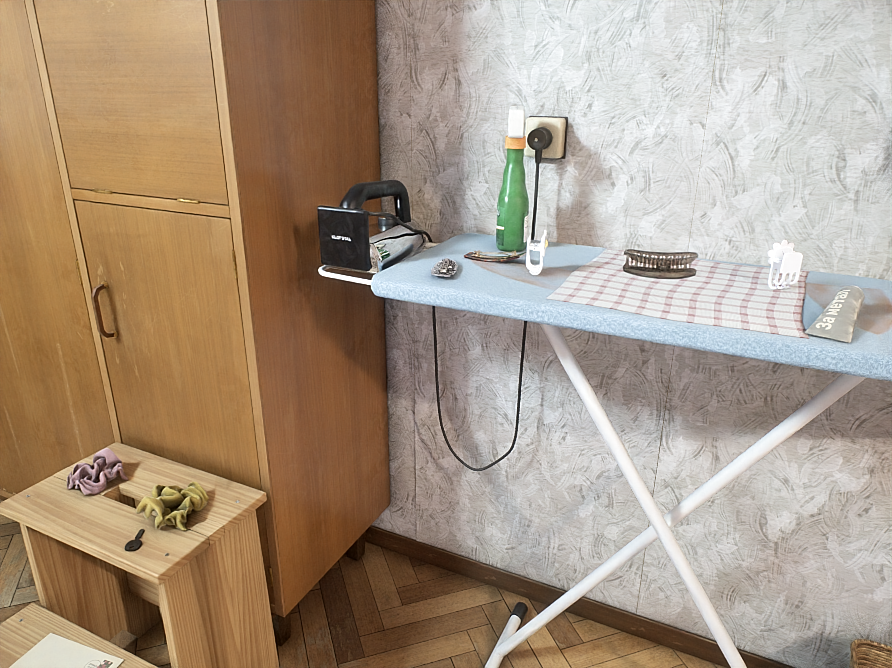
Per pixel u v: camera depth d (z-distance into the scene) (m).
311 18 1.046
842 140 0.955
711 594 1.292
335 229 0.983
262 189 1.009
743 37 0.968
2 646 1.092
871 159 0.947
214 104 0.930
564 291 0.873
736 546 1.235
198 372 1.134
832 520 1.140
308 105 1.074
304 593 1.306
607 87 1.074
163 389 1.193
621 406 1.247
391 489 1.586
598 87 1.080
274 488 1.160
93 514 1.074
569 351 0.981
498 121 1.173
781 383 1.104
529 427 1.354
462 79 1.178
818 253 1.016
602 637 1.397
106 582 1.287
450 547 1.561
